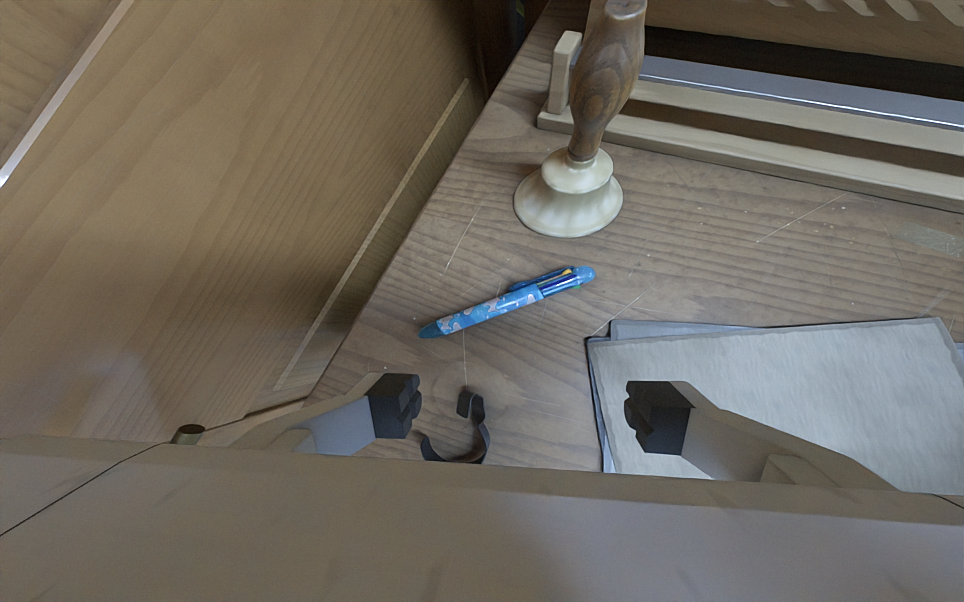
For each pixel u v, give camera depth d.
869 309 0.216
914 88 0.219
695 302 0.233
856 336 0.210
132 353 0.221
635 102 0.248
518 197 0.257
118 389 0.225
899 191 0.215
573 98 0.140
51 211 0.155
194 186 0.204
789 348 0.215
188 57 0.171
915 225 0.220
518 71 0.286
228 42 0.183
